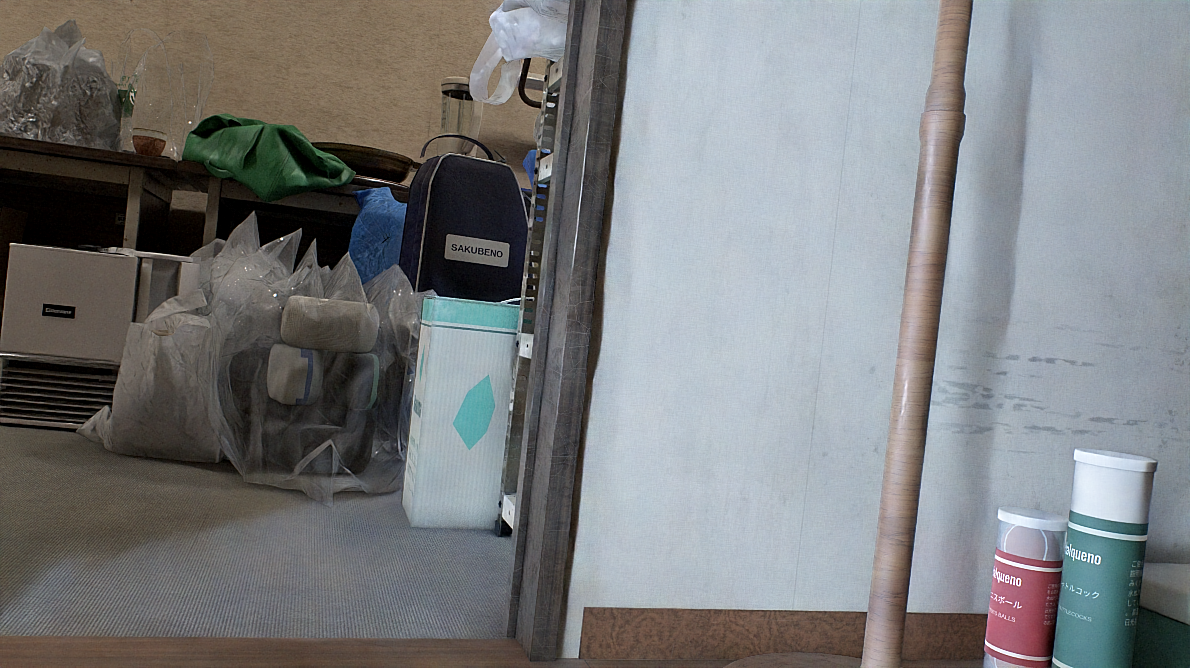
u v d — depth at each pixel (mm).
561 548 1085
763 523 1171
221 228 2935
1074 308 1291
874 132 1191
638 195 1105
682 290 1126
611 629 1114
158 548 1367
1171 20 1316
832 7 1166
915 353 966
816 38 1162
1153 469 1043
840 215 1182
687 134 1119
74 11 3142
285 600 1201
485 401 1689
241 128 2602
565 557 1087
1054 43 1262
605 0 1071
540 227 1686
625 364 1110
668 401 1128
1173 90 1323
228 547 1411
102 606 1109
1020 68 1249
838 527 1201
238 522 1564
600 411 1104
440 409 1667
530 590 1109
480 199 2338
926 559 1241
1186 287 1345
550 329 1142
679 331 1128
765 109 1147
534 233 1684
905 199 1208
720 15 1125
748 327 1153
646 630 1127
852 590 1211
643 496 1124
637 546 1125
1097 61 1284
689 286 1129
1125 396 1323
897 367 980
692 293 1130
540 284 1167
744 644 1165
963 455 1250
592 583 1110
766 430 1166
